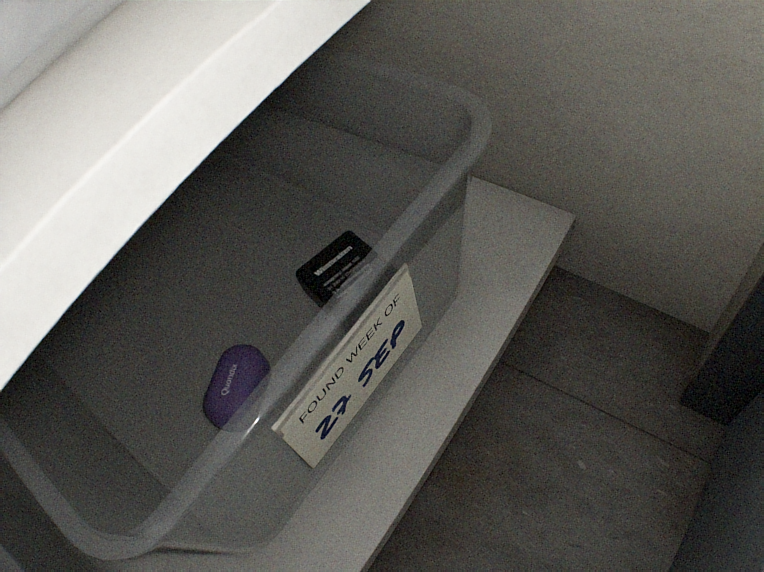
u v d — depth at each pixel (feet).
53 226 0.307
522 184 1.656
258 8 0.380
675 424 1.530
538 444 1.576
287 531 1.271
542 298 1.820
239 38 0.367
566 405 1.621
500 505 1.504
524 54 1.281
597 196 1.510
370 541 1.232
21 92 0.388
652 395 1.588
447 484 1.560
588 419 1.588
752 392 1.300
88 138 0.333
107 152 0.322
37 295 0.315
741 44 0.938
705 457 1.463
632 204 1.454
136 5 0.425
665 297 1.660
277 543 1.259
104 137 0.330
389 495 1.281
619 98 1.221
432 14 1.339
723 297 1.501
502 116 1.486
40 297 0.317
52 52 0.413
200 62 0.354
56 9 0.462
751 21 0.890
